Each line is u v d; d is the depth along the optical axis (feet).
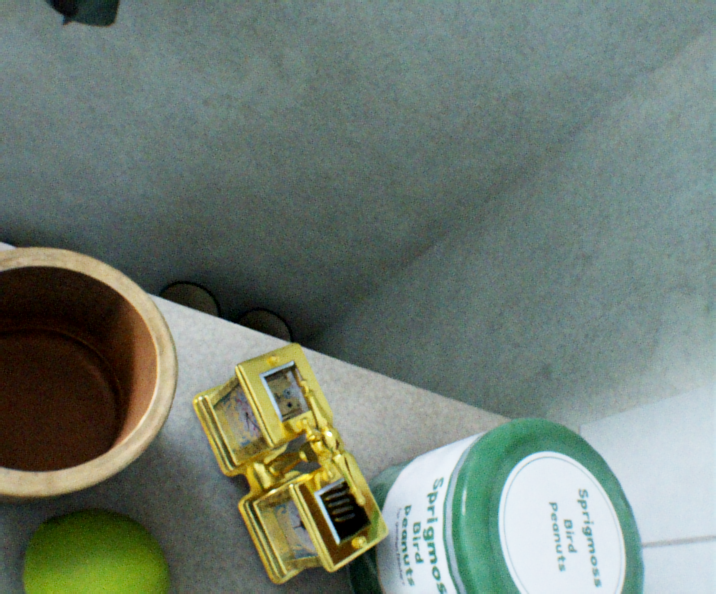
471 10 2.042
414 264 3.259
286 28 2.182
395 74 2.291
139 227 3.321
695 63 1.998
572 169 2.368
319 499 1.114
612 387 1.846
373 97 2.393
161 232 3.336
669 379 1.686
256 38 2.231
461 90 2.316
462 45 2.155
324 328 4.043
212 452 1.324
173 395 1.012
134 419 1.071
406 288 3.246
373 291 3.586
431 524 1.133
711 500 1.443
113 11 1.850
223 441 1.285
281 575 1.244
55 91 2.565
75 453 1.193
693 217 1.800
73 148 2.849
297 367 1.195
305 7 2.104
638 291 1.884
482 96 2.328
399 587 1.200
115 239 3.448
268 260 3.442
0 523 1.098
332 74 2.325
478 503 1.076
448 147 2.567
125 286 1.045
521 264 2.445
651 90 2.135
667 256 1.834
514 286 2.437
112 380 1.260
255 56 2.298
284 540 1.256
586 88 2.244
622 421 1.736
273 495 1.200
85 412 1.229
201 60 2.342
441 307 2.869
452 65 2.229
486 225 2.770
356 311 3.718
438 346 2.777
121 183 3.023
